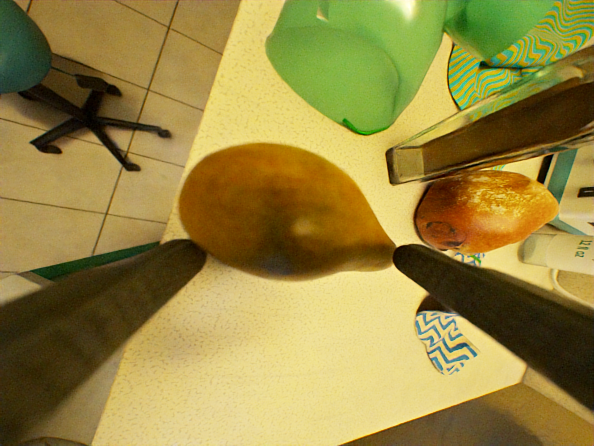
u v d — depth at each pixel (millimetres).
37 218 679
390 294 153
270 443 127
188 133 818
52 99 511
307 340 128
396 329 162
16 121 632
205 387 106
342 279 133
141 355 92
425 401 193
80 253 735
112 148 668
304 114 107
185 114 805
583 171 191
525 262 240
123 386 91
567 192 197
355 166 125
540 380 271
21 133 640
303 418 135
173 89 779
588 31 163
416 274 67
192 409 105
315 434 142
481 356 227
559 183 203
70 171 696
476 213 113
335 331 136
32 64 358
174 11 749
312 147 112
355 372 149
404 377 175
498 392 316
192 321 99
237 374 112
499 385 259
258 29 93
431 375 191
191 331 99
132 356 91
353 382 150
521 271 239
